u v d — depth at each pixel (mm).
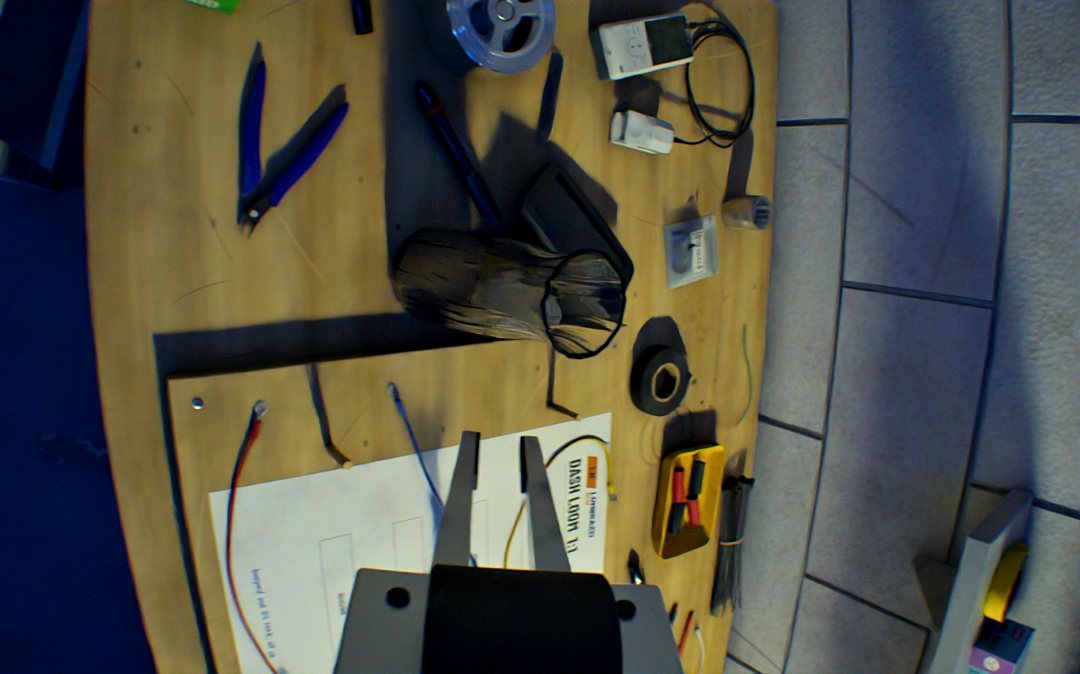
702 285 776
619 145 665
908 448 725
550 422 646
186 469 444
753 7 761
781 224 846
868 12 701
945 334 678
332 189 498
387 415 539
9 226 990
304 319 502
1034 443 601
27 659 1079
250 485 476
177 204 428
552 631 132
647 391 720
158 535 451
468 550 216
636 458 756
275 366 477
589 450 683
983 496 650
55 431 1093
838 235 779
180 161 424
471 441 281
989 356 644
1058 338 574
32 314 1041
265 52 446
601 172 657
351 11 472
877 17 693
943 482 690
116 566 1194
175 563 462
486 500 614
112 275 408
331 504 519
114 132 392
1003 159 604
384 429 539
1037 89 559
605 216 669
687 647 895
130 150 401
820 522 833
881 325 744
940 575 665
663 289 737
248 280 470
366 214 519
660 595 174
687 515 828
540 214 569
